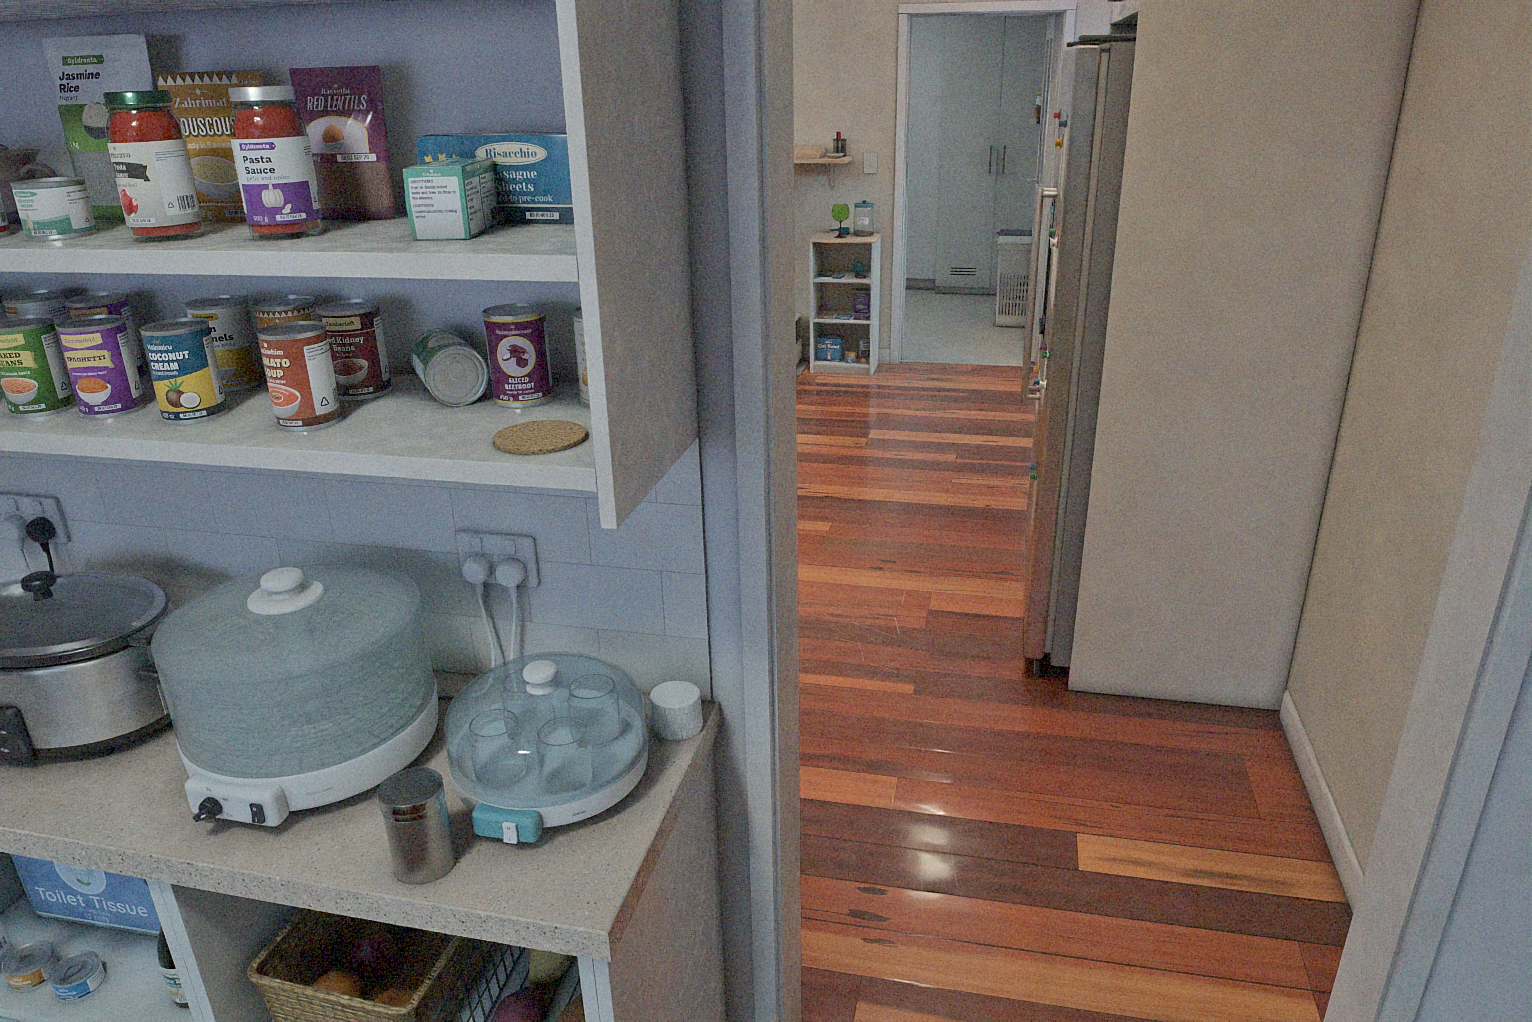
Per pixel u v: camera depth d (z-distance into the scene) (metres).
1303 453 2.710
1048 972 2.154
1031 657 3.148
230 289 1.408
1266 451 2.729
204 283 1.414
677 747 1.389
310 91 1.205
